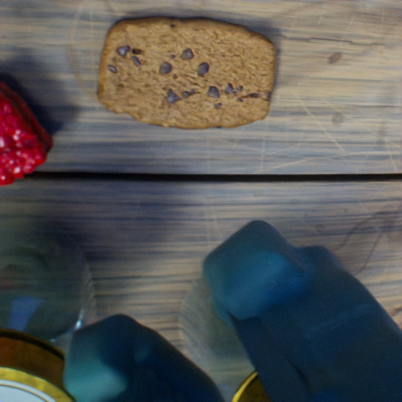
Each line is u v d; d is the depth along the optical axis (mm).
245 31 259
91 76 247
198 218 281
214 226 286
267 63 265
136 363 102
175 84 249
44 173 254
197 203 279
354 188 312
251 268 99
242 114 265
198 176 285
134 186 266
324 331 90
